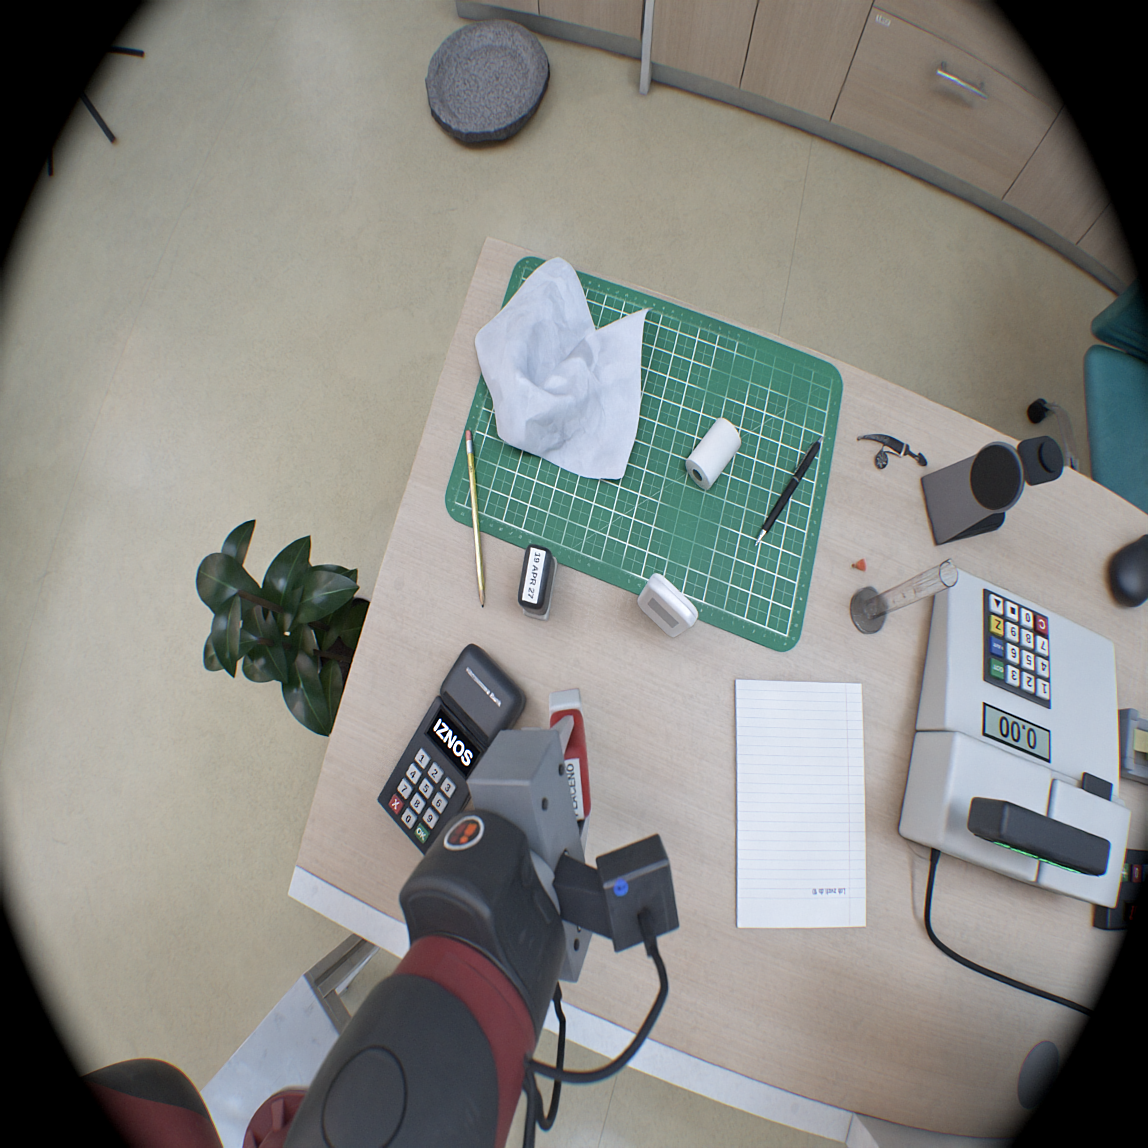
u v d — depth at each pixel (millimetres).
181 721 1395
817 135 1607
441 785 582
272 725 1384
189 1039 1259
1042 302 1490
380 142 1668
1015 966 550
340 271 1593
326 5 1798
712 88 1615
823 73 1385
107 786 1374
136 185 1711
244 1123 706
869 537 638
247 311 1589
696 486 653
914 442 654
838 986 560
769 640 620
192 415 1541
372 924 592
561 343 674
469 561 654
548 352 667
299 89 1731
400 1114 205
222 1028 1263
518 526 655
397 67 1721
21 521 1520
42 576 1485
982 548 629
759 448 658
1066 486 637
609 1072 253
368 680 636
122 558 1479
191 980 1284
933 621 607
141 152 1738
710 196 1581
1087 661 564
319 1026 728
